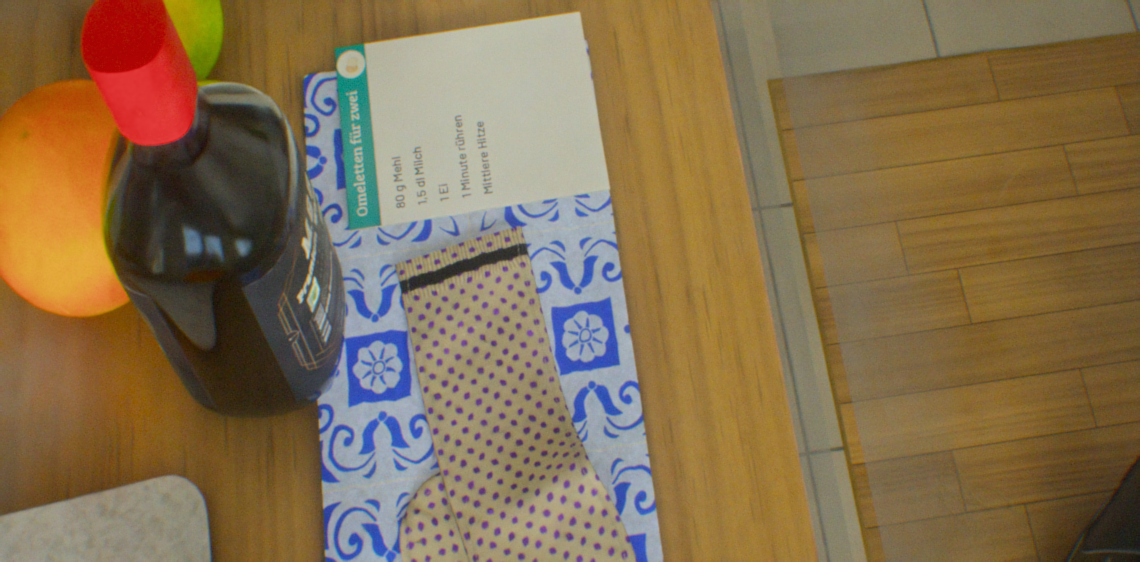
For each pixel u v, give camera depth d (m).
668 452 0.700
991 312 1.761
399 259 0.739
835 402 1.708
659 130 0.779
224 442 0.700
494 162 0.763
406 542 0.672
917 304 1.765
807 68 1.912
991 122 1.879
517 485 0.678
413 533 0.674
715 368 0.719
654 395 0.713
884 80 1.905
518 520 0.670
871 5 1.958
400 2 0.814
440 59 0.791
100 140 0.659
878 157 1.854
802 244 1.799
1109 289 1.776
